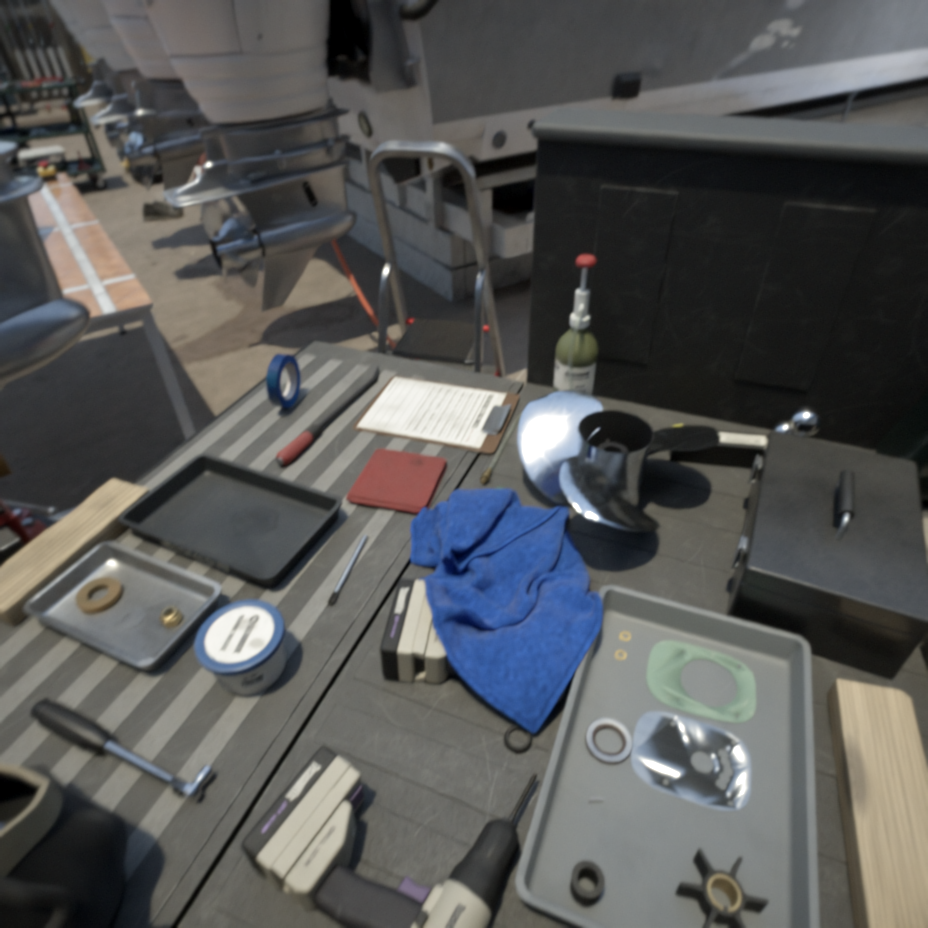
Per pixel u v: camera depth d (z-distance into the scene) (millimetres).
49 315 1119
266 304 2697
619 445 1120
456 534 1019
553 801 756
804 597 861
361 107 2836
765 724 829
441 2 2147
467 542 1013
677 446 1067
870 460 1052
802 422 1164
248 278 2474
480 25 2280
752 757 795
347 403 1415
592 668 897
